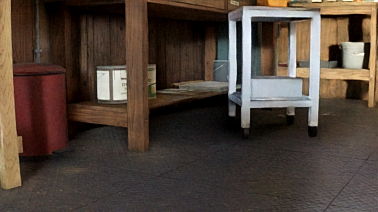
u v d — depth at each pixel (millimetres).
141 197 1306
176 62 3115
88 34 2357
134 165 1674
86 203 1248
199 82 3075
